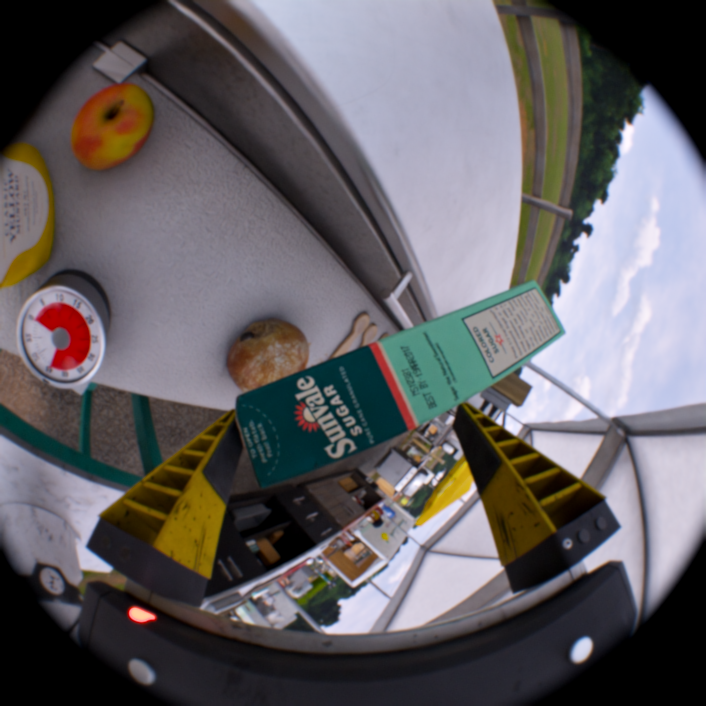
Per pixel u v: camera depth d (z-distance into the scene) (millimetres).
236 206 174
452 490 6076
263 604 6893
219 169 143
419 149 133
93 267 106
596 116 13382
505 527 53
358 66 68
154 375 191
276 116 97
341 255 314
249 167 173
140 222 121
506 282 648
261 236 209
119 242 116
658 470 391
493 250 379
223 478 73
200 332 213
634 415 680
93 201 82
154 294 160
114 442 854
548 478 52
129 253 127
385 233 187
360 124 96
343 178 144
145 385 187
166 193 125
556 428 2226
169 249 152
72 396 599
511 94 160
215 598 804
